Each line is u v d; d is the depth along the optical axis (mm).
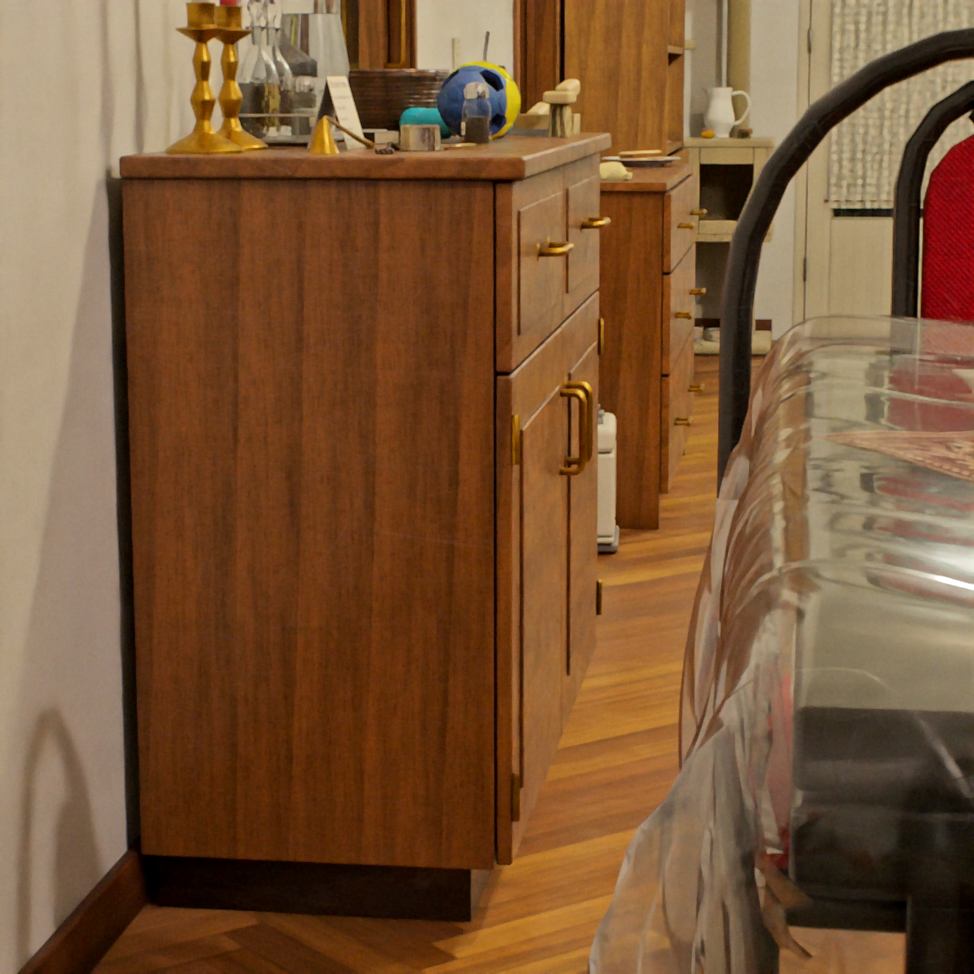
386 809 2558
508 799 2537
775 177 1764
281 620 2538
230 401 2504
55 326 2335
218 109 2952
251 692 2557
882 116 8129
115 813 2576
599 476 4557
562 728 3047
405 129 2581
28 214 2248
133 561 2550
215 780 2581
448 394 2469
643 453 4821
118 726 2580
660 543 4701
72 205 2380
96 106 2452
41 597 2311
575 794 3061
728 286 1777
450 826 2551
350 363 2478
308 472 2505
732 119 7929
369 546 2510
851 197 8196
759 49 8154
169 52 2724
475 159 2410
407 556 2505
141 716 2580
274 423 2501
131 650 2624
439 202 2435
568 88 3170
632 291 4766
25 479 2256
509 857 2548
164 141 2711
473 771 2537
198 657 2559
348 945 2531
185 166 2454
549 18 6631
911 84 8095
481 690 2520
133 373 2513
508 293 2441
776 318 8307
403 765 2547
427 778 2545
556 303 2839
